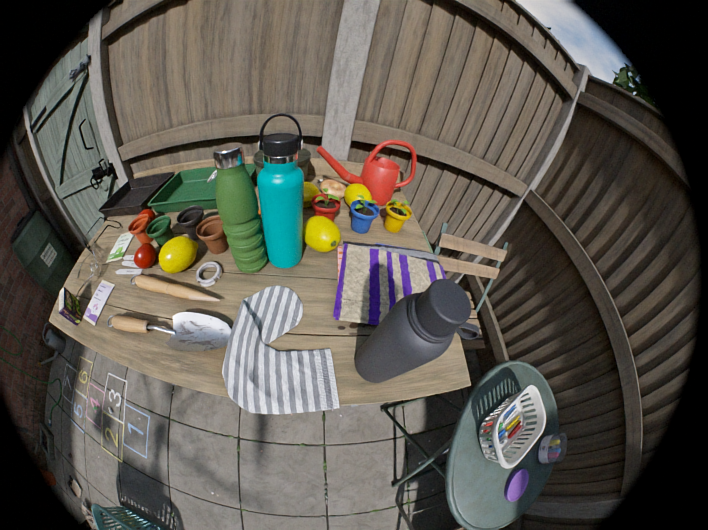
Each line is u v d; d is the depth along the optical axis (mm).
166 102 366
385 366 210
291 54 352
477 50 271
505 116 453
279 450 748
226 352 271
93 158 354
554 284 581
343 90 439
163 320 284
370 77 431
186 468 531
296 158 245
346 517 536
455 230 993
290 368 285
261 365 280
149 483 353
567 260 511
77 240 713
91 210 571
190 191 532
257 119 500
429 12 197
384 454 797
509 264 877
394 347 176
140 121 375
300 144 231
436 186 777
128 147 412
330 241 392
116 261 326
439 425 910
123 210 406
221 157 198
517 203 751
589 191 342
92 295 251
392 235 520
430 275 422
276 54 346
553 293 586
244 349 281
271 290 365
